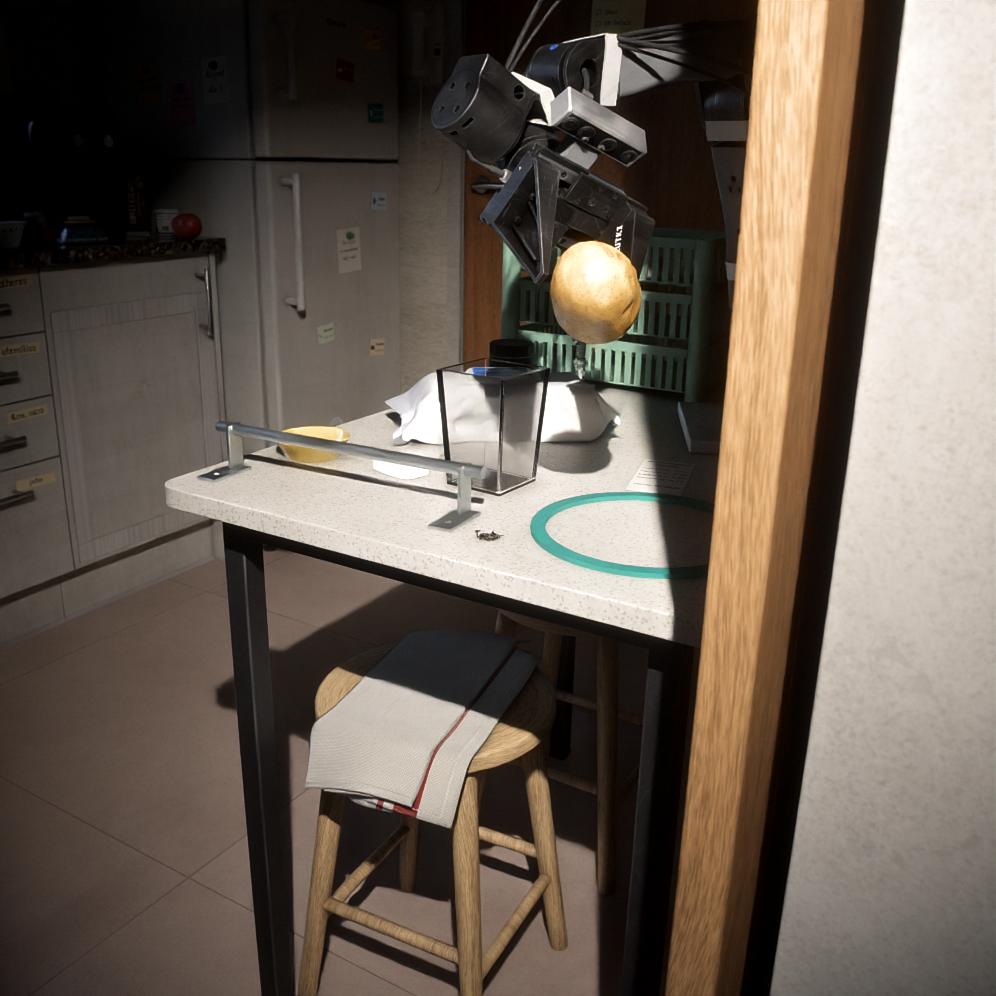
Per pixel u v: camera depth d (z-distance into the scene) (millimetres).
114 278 2262
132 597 2536
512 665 1283
